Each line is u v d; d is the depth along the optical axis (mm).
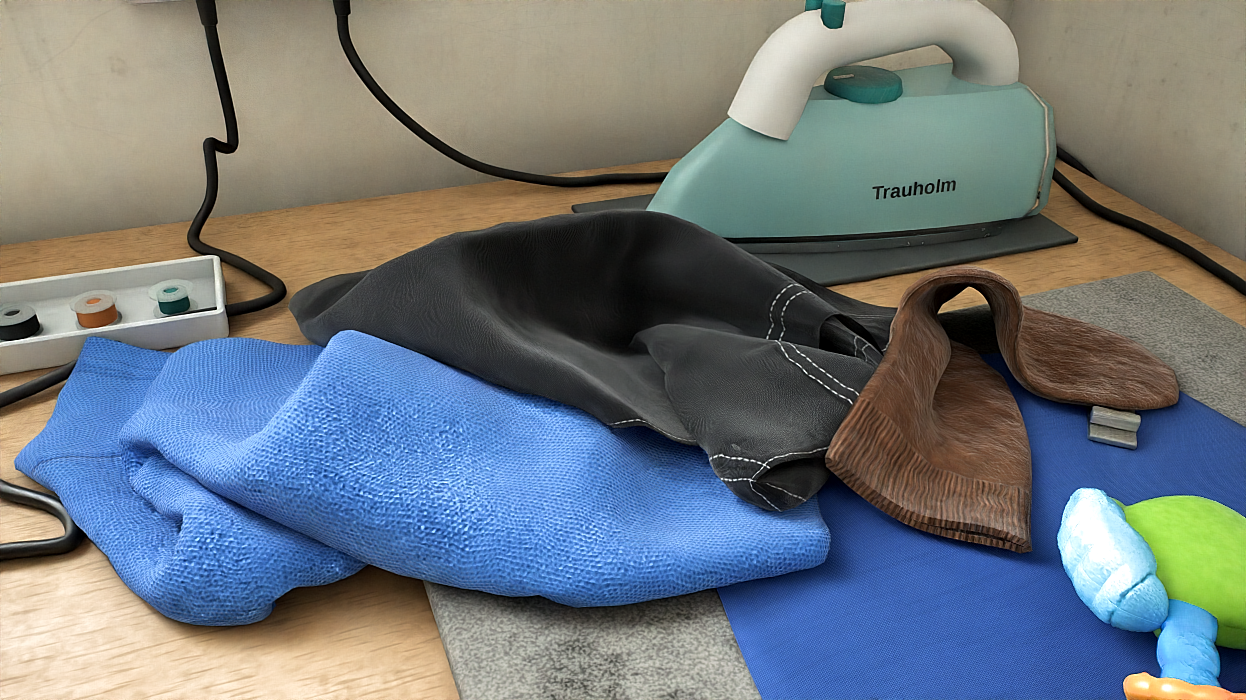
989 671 313
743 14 662
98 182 578
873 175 544
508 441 362
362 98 605
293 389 433
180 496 351
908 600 337
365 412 349
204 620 332
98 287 506
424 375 375
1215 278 551
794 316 434
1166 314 495
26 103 545
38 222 578
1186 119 613
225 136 589
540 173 671
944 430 403
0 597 347
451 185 654
